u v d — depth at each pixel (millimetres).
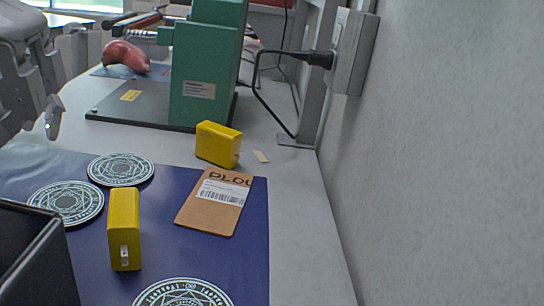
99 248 361
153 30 3883
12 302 180
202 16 596
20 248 255
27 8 245
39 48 263
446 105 269
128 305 304
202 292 328
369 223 396
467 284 208
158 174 518
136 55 927
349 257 443
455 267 225
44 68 272
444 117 270
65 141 555
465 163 235
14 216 241
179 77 619
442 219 253
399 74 369
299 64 1167
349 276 394
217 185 514
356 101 509
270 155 642
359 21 445
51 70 274
